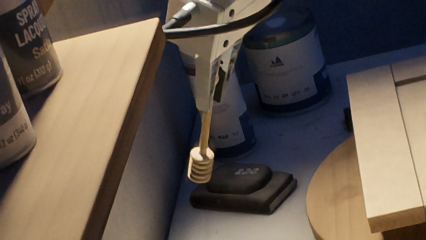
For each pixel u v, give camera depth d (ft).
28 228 1.975
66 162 2.167
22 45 2.470
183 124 5.680
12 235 1.969
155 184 4.959
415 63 4.891
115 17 4.901
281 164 5.218
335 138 5.293
